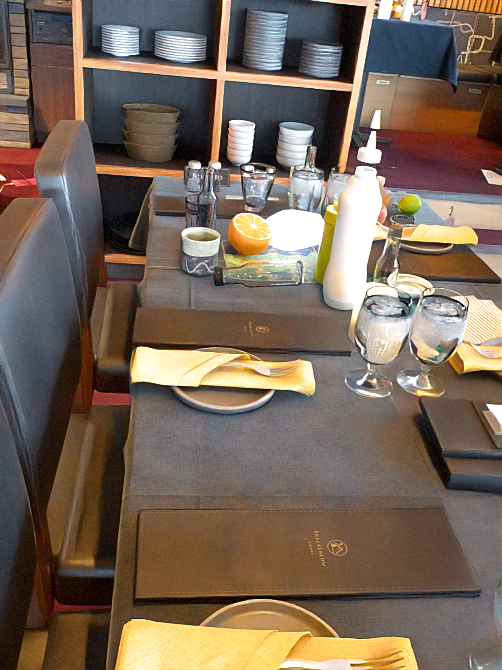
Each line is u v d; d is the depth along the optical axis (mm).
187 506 782
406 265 1466
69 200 1309
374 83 4508
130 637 578
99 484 1172
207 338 1101
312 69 2612
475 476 845
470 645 659
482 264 1518
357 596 690
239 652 578
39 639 916
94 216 1565
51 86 4452
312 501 811
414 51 3647
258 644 585
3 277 856
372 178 1153
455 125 4715
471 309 1314
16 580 749
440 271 1456
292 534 745
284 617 651
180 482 816
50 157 1330
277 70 2693
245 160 2849
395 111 4621
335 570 707
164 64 2523
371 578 702
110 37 2526
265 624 642
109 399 2173
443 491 852
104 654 892
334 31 2823
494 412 942
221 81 2540
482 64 4950
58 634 918
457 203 3449
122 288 1840
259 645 585
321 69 2605
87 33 2572
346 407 992
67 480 1187
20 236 969
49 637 917
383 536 756
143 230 1937
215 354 997
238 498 803
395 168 3770
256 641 588
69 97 4499
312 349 1107
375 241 1611
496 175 3870
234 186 1873
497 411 945
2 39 4265
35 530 965
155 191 1765
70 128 1536
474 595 709
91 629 926
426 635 663
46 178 1285
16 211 1058
